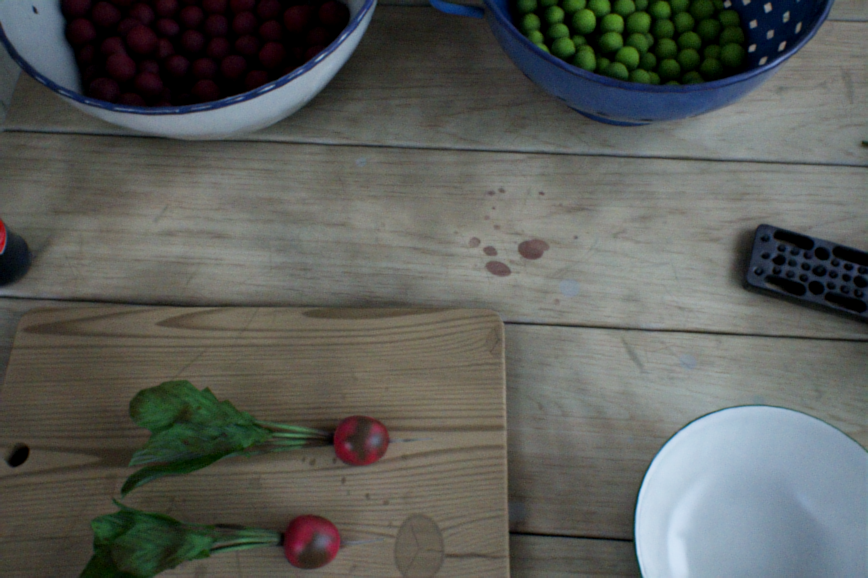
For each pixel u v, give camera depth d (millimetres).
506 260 603
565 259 602
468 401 541
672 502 511
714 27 621
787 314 581
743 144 641
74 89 609
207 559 503
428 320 565
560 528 524
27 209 630
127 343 563
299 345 559
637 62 595
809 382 560
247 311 571
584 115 654
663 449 477
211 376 551
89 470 527
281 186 633
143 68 623
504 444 528
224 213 625
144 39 616
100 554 492
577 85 543
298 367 553
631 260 601
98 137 656
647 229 611
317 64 546
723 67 614
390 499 515
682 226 612
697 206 619
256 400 544
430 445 529
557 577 511
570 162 637
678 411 553
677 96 530
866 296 574
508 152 643
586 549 518
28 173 643
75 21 632
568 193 626
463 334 560
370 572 497
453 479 520
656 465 480
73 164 646
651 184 627
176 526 486
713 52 620
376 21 700
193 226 620
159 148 650
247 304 593
